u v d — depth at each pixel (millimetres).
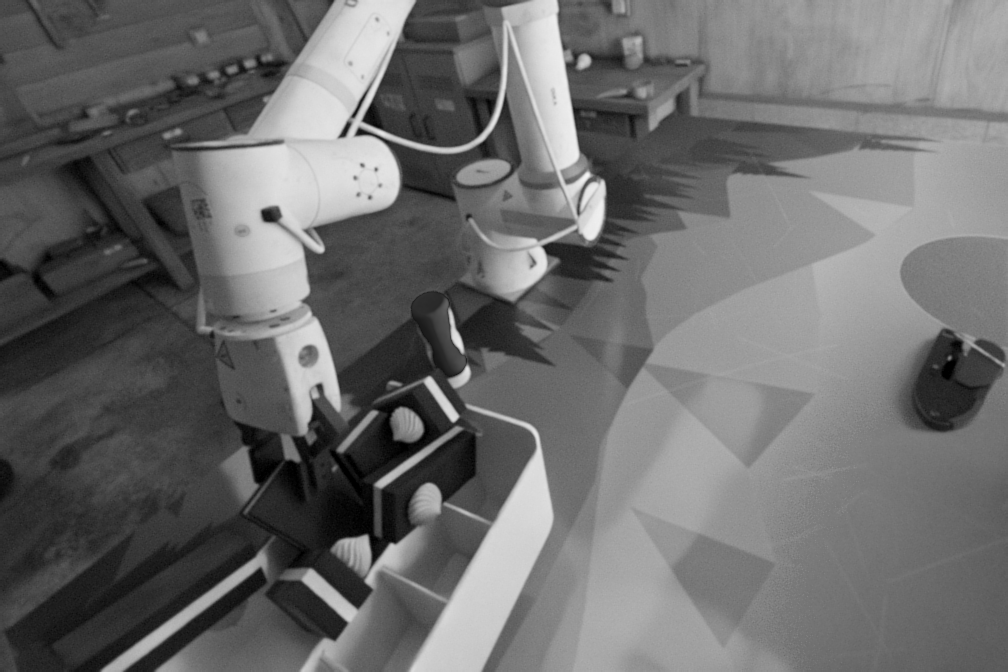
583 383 791
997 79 1708
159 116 2568
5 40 2472
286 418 466
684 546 578
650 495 631
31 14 2520
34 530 1683
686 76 2152
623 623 526
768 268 951
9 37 2480
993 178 1084
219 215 415
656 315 892
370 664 504
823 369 747
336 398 497
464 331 931
